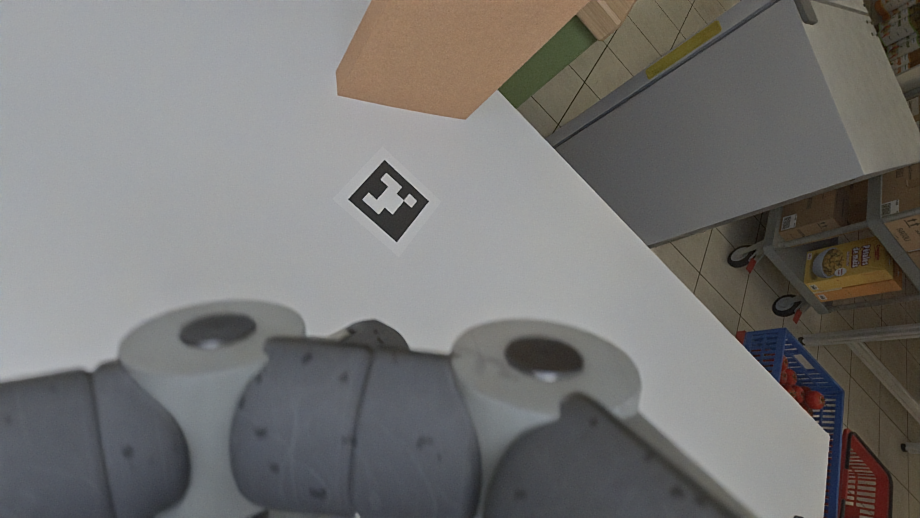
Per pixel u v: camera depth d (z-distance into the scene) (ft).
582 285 1.776
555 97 6.077
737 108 3.616
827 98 3.161
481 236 1.592
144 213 1.107
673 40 8.035
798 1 3.203
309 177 1.335
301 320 0.215
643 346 1.862
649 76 4.144
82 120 1.091
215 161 1.217
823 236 5.994
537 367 0.180
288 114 1.350
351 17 1.547
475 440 0.169
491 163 1.698
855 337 6.971
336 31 1.504
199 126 1.218
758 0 3.381
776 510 2.024
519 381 0.173
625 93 4.361
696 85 3.832
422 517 0.174
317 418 0.171
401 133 1.532
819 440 2.335
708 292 6.706
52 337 0.969
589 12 1.786
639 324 1.883
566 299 1.717
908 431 8.795
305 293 1.248
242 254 1.193
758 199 3.610
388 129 1.511
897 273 6.214
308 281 1.260
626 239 1.975
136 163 1.124
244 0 1.370
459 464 0.167
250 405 0.174
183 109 1.209
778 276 7.825
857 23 3.859
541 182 1.804
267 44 1.372
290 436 0.170
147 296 1.068
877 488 6.270
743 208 3.709
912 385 9.405
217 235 1.174
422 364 0.183
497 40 1.285
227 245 1.180
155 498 0.171
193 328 0.198
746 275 7.332
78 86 1.104
